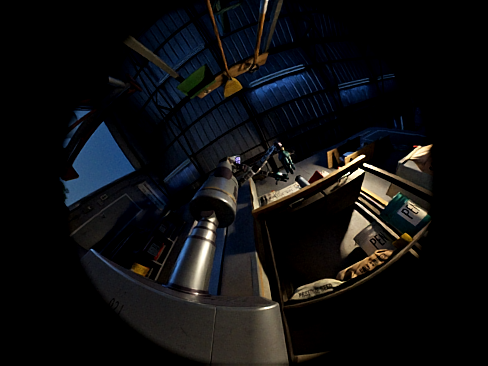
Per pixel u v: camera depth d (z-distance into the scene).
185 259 0.266
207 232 0.415
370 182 0.775
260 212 0.788
